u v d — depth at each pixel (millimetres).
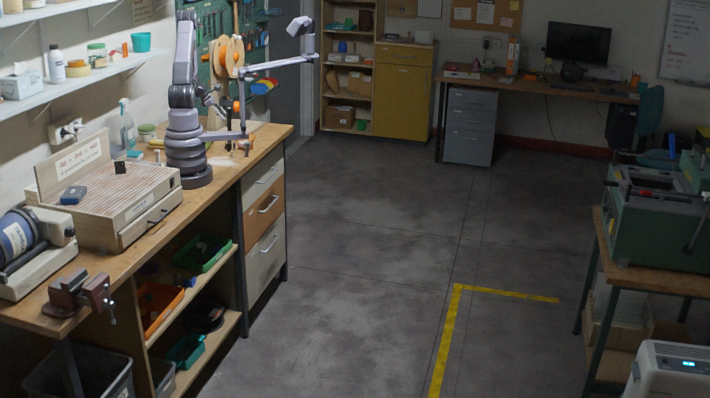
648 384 1984
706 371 1941
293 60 2273
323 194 4479
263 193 2876
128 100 2645
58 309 1552
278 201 3090
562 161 5236
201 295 2927
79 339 2082
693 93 4881
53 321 1521
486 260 3653
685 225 2115
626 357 2552
